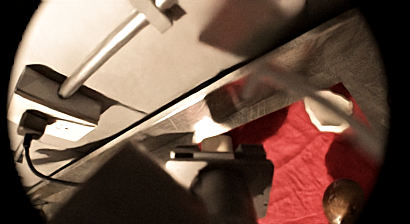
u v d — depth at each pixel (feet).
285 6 0.613
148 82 0.822
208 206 0.373
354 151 0.636
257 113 0.945
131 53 0.666
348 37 0.646
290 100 0.873
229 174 0.481
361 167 0.598
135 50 0.658
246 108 0.993
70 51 0.590
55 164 1.433
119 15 0.530
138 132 0.986
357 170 0.604
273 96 0.932
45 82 0.626
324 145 0.711
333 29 0.599
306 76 0.839
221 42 0.710
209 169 0.509
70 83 0.625
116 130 1.138
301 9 0.632
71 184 0.644
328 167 0.671
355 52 0.741
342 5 0.628
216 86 0.794
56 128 0.728
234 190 0.422
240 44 0.738
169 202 0.226
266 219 0.721
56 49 0.566
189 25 0.617
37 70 0.612
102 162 0.197
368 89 0.681
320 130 0.716
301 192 0.692
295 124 0.814
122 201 0.189
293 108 0.847
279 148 0.814
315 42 0.645
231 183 0.445
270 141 0.849
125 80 0.780
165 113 0.913
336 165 0.657
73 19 0.498
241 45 0.744
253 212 0.389
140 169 0.229
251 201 0.427
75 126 0.749
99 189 0.181
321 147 0.715
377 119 0.620
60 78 0.679
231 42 0.720
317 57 0.727
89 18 0.511
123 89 0.826
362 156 0.611
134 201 0.197
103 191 0.182
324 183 0.657
